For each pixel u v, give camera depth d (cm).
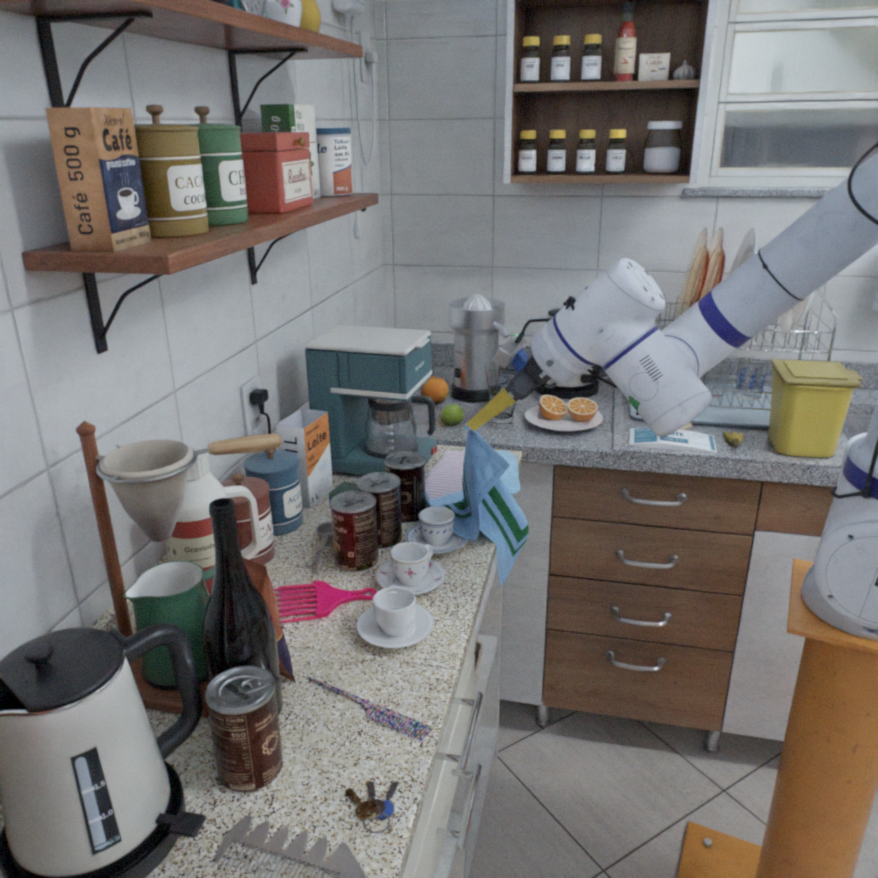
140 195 91.0
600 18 191.7
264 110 133.9
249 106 139.2
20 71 85.7
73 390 98.2
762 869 150.0
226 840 79.5
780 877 144.7
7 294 86.2
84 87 96.1
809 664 130.2
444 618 115.2
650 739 212.4
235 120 134.1
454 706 116.6
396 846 78.9
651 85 176.2
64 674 70.6
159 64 111.3
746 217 202.7
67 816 70.9
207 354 130.8
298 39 117.6
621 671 196.7
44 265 87.5
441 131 211.9
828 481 163.7
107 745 71.6
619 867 176.1
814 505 169.2
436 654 107.4
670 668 193.1
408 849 80.4
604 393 209.3
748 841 182.0
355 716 96.3
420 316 233.2
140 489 88.7
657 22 189.3
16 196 86.5
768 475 166.0
